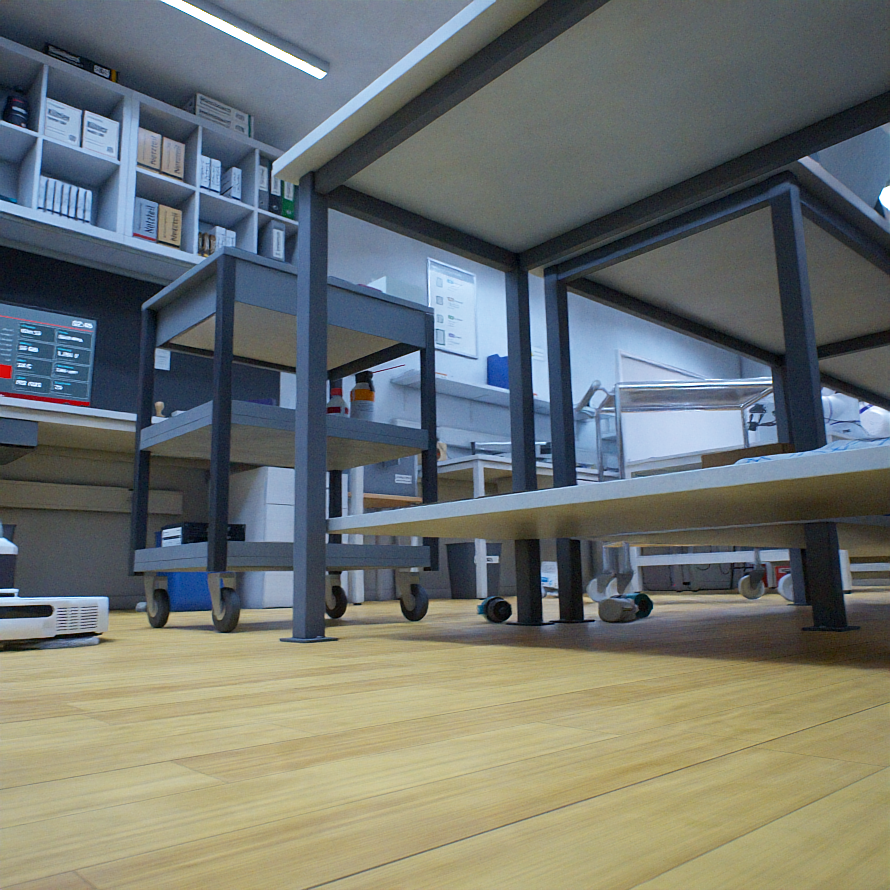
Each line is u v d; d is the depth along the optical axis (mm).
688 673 727
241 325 1843
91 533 3507
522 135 1285
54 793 339
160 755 412
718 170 1387
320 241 1370
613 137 1296
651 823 281
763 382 2978
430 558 1879
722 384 2979
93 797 331
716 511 1051
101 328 3666
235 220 4102
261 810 307
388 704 573
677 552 5384
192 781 355
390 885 228
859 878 226
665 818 287
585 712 522
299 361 1336
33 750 431
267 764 386
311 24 3497
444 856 251
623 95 1184
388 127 1223
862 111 1209
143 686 707
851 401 4409
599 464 3348
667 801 309
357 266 4794
